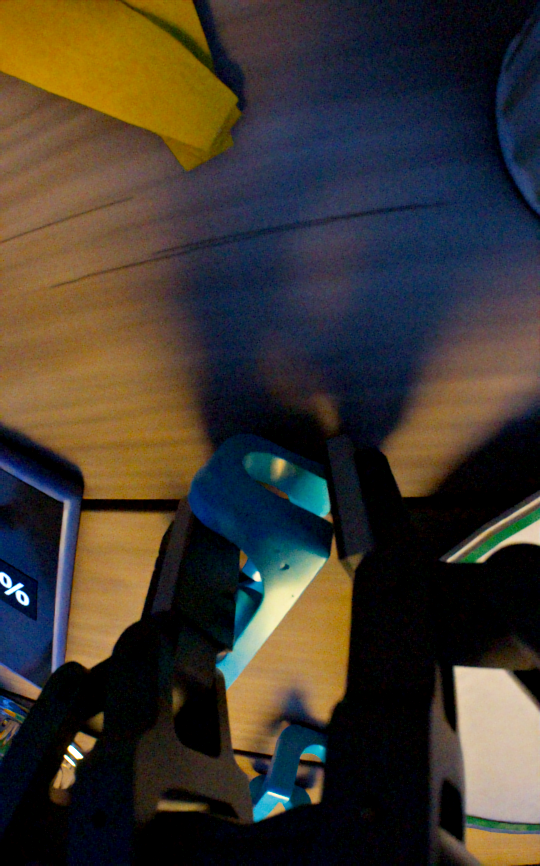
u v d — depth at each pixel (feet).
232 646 0.291
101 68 0.223
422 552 0.214
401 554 0.201
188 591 0.267
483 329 0.289
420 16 0.215
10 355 0.397
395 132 0.251
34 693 0.714
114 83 0.230
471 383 0.307
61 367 0.388
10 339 0.390
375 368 0.320
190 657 0.249
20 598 0.514
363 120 0.252
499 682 0.403
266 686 0.517
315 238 0.292
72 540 0.458
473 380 0.306
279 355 0.334
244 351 0.339
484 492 0.340
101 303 0.351
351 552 0.220
